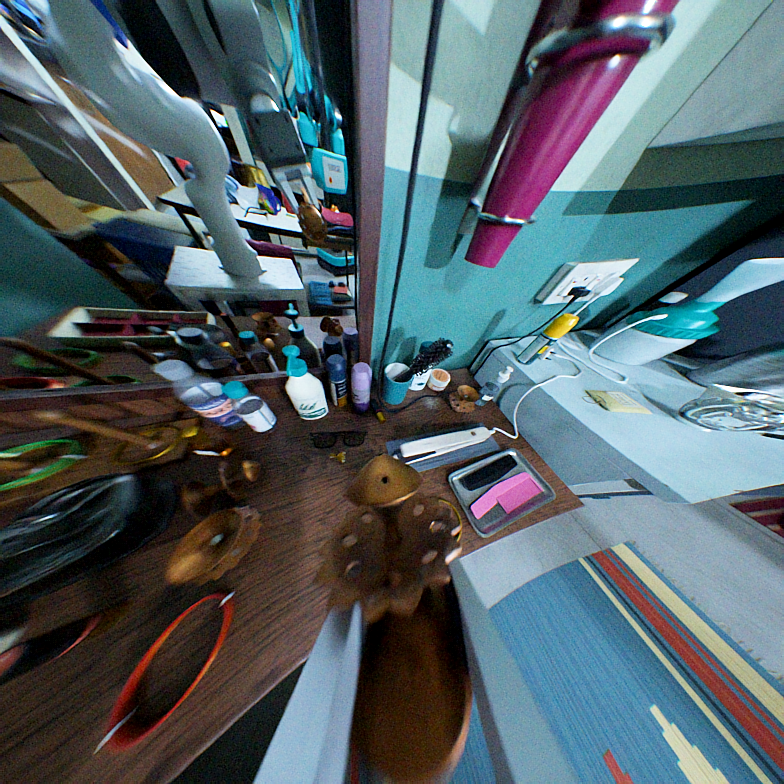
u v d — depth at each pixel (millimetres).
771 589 1090
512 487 406
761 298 580
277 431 418
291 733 54
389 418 482
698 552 1119
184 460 363
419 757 67
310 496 347
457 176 282
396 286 204
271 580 282
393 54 214
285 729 54
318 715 55
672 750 768
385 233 300
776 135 391
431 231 318
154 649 248
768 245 575
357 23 176
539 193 238
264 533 310
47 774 228
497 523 359
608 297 622
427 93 126
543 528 1037
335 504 345
